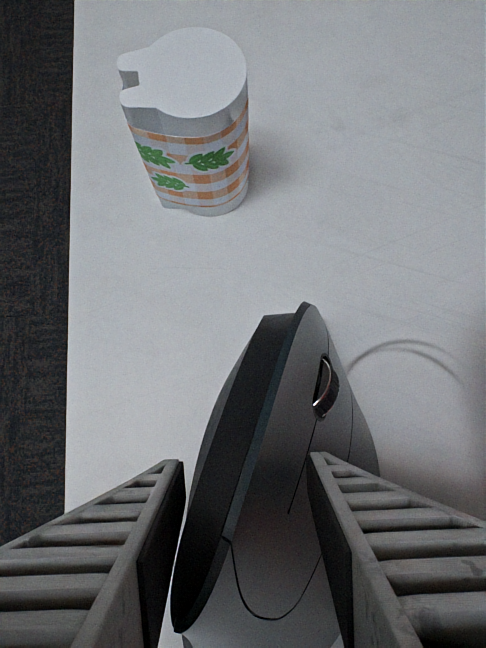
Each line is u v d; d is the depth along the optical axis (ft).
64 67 4.257
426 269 0.573
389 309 0.564
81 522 0.282
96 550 0.234
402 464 0.522
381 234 0.586
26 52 4.313
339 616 0.251
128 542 0.240
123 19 0.681
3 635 0.178
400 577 0.201
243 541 0.306
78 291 0.586
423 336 0.554
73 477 0.533
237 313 0.570
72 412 0.551
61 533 0.256
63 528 0.261
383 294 0.568
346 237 0.587
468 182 0.598
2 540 3.332
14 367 3.623
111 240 0.600
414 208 0.593
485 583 0.200
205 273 0.584
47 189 3.973
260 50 0.658
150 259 0.592
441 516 0.251
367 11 0.666
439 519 0.251
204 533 0.304
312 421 0.394
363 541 0.227
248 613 0.336
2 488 3.415
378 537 0.231
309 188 0.605
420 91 0.632
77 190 0.619
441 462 0.521
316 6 0.672
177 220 0.603
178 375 0.556
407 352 0.551
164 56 0.426
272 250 0.588
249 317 0.569
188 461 0.532
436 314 0.560
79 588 0.203
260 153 0.620
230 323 0.568
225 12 0.676
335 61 0.649
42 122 4.130
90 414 0.549
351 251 0.583
